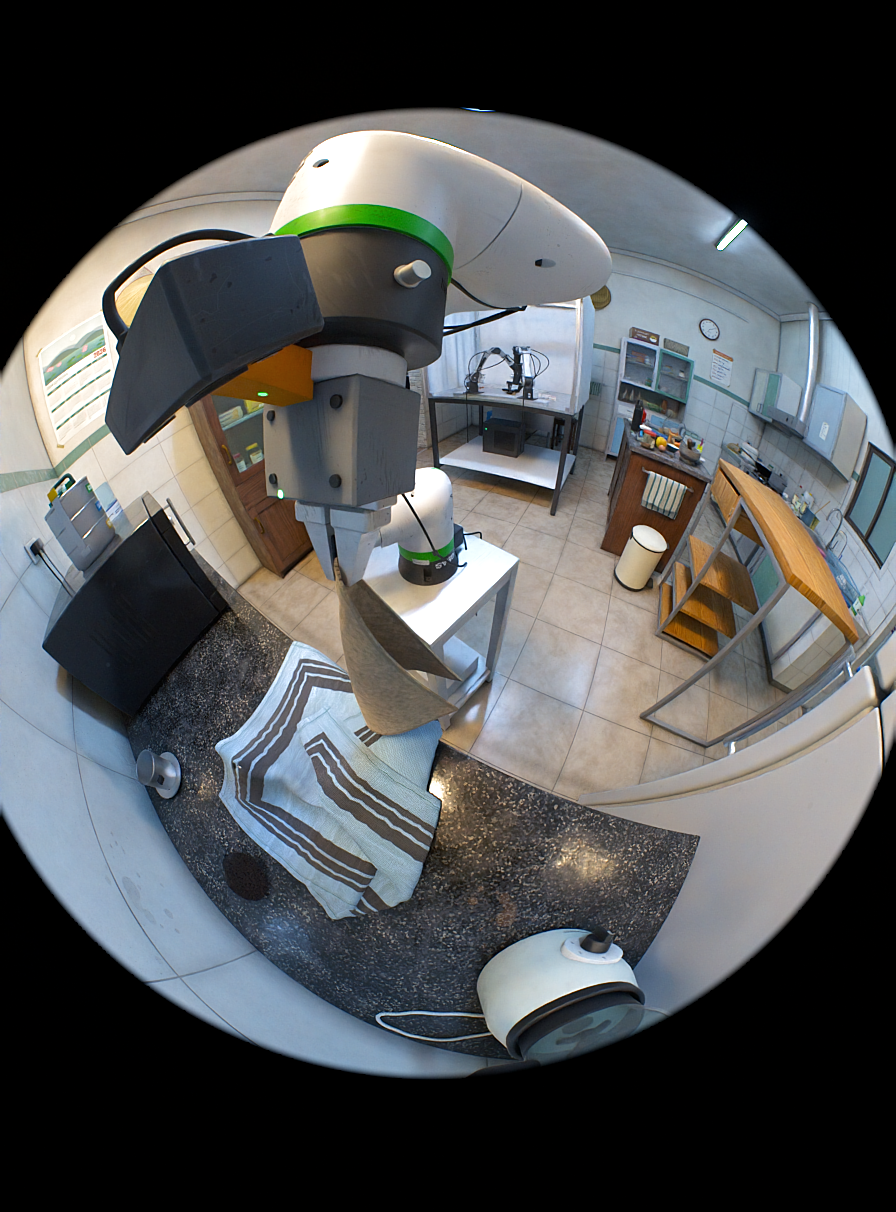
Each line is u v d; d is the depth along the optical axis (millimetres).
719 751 755
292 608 1660
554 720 1089
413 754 293
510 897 189
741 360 971
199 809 250
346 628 184
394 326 72
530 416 2537
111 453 672
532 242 64
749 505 534
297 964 95
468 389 1737
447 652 1100
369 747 309
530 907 173
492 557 717
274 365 67
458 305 174
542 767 958
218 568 1645
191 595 441
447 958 128
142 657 352
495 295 134
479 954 130
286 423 104
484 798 287
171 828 208
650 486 1250
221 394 69
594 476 2641
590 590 1566
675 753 844
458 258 85
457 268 99
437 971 112
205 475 1310
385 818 249
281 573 1832
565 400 1805
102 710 281
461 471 2767
